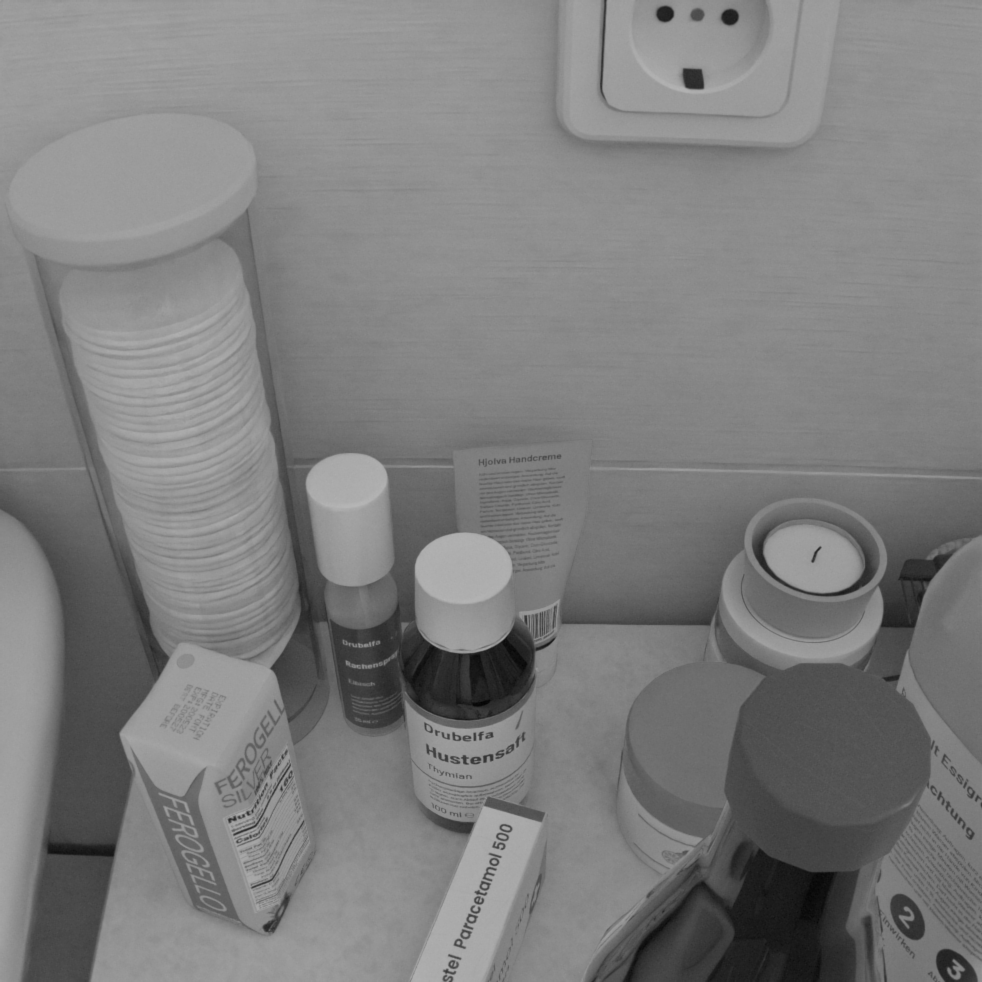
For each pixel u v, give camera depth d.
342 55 0.351
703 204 0.390
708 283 0.413
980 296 0.414
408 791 0.472
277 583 0.434
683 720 0.431
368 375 0.443
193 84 0.356
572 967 0.426
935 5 0.336
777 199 0.388
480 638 0.388
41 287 0.411
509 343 0.433
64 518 0.495
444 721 0.407
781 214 0.393
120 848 0.453
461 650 0.392
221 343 0.352
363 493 0.399
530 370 0.442
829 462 0.474
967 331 0.426
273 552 0.423
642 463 0.476
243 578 0.418
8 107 0.358
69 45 0.344
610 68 0.344
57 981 0.627
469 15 0.342
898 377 0.442
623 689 0.505
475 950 0.382
